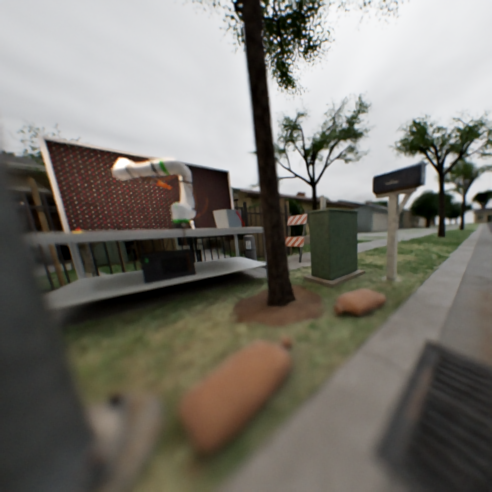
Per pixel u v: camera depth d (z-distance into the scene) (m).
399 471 0.451
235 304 1.524
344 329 1.071
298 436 0.519
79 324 1.291
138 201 2.201
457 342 0.908
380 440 0.514
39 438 0.392
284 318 1.232
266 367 0.678
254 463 0.462
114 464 0.441
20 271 0.377
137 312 1.466
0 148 0.376
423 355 0.837
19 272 0.376
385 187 1.822
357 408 0.594
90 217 1.950
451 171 7.455
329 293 1.684
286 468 0.451
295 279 2.227
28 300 0.386
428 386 0.684
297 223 3.425
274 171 1.287
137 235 1.338
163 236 1.437
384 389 0.660
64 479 0.417
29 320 0.384
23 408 0.373
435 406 0.603
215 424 0.499
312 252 2.108
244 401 0.562
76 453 0.447
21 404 0.371
